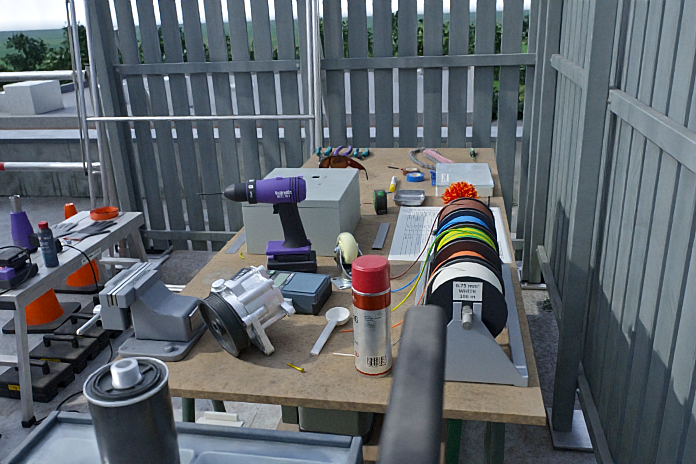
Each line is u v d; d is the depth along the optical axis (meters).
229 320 1.043
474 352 0.976
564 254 2.446
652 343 1.355
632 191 1.511
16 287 2.159
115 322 1.146
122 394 0.569
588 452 1.976
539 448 2.003
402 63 2.907
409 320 0.429
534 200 2.968
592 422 1.770
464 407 0.941
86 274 3.304
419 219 1.761
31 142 4.902
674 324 1.206
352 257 1.364
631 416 1.471
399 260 1.487
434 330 0.413
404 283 1.365
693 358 1.100
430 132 3.030
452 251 1.109
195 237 3.445
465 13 2.807
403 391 0.349
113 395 0.569
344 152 2.496
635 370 1.448
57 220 4.459
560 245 2.547
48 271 2.283
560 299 2.494
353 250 1.359
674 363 1.193
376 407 0.962
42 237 2.270
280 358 1.094
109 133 3.243
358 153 2.571
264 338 1.088
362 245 1.590
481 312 0.950
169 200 3.424
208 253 3.732
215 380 1.038
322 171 1.728
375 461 1.524
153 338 1.141
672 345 1.222
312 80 2.856
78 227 2.744
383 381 1.015
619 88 1.660
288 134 3.164
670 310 1.222
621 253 1.598
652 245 1.345
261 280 1.103
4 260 2.148
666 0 1.294
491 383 0.997
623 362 1.553
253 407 2.272
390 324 1.011
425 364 0.374
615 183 1.677
